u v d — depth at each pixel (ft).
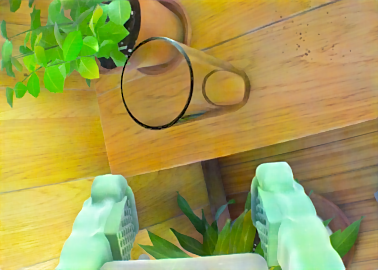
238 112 1.586
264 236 0.485
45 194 2.204
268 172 0.531
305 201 0.495
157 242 2.390
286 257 0.425
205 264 0.218
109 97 2.004
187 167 3.428
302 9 1.402
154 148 1.846
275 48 1.478
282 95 1.473
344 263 3.042
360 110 1.300
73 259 0.418
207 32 1.650
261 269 0.209
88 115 2.638
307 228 0.435
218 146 1.647
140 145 1.895
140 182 2.905
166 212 3.060
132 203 0.559
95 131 2.658
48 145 2.307
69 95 2.536
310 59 1.399
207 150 1.679
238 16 1.561
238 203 3.674
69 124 2.483
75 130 2.514
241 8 1.551
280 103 1.480
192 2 1.686
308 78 1.409
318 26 1.371
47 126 2.333
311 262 0.374
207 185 3.573
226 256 0.224
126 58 1.368
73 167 2.429
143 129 1.879
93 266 0.406
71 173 2.404
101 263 0.426
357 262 3.008
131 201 0.556
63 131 2.429
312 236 0.420
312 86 1.402
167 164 1.806
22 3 2.340
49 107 2.377
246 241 2.340
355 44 1.294
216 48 1.629
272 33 1.481
